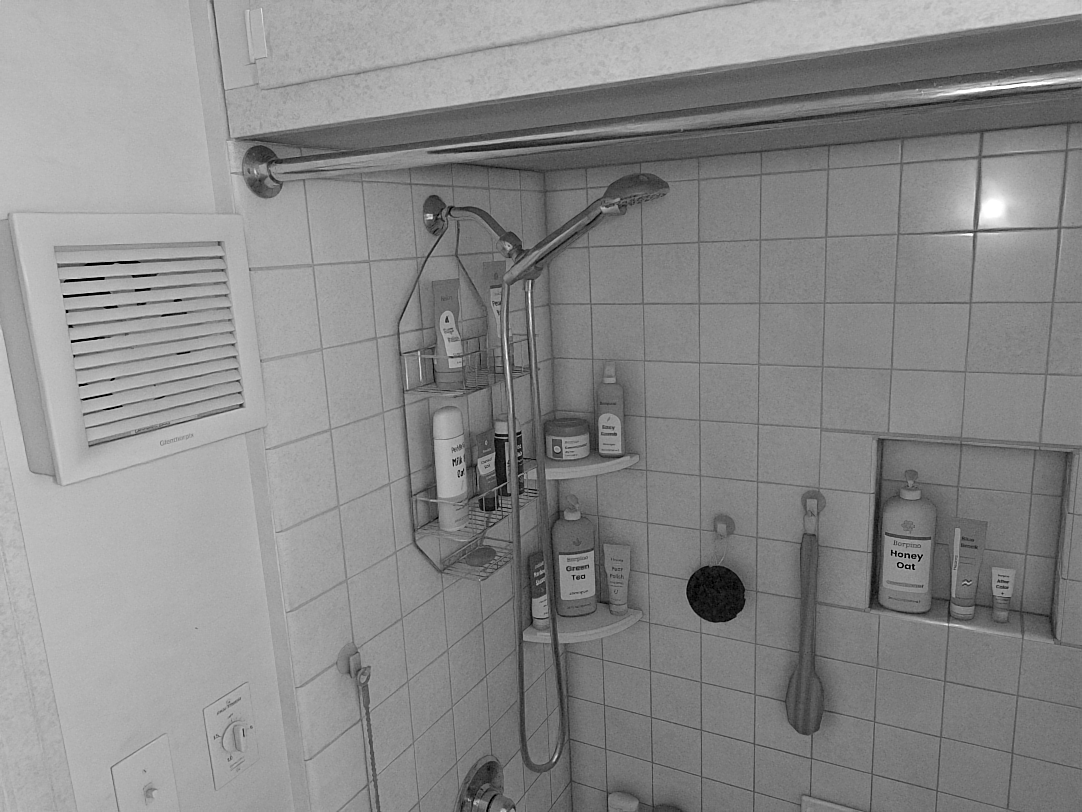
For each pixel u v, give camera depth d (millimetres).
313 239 1040
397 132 929
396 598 1240
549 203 1575
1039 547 1370
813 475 1439
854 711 1496
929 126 1119
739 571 1547
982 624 1368
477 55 743
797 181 1347
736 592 1477
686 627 1628
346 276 1098
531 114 843
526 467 1540
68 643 824
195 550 953
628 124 722
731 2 619
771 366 1434
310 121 853
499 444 1376
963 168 1229
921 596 1405
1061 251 1192
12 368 751
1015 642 1336
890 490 1467
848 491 1416
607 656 1736
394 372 1202
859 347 1356
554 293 1611
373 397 1163
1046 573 1373
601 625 1612
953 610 1395
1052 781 1355
